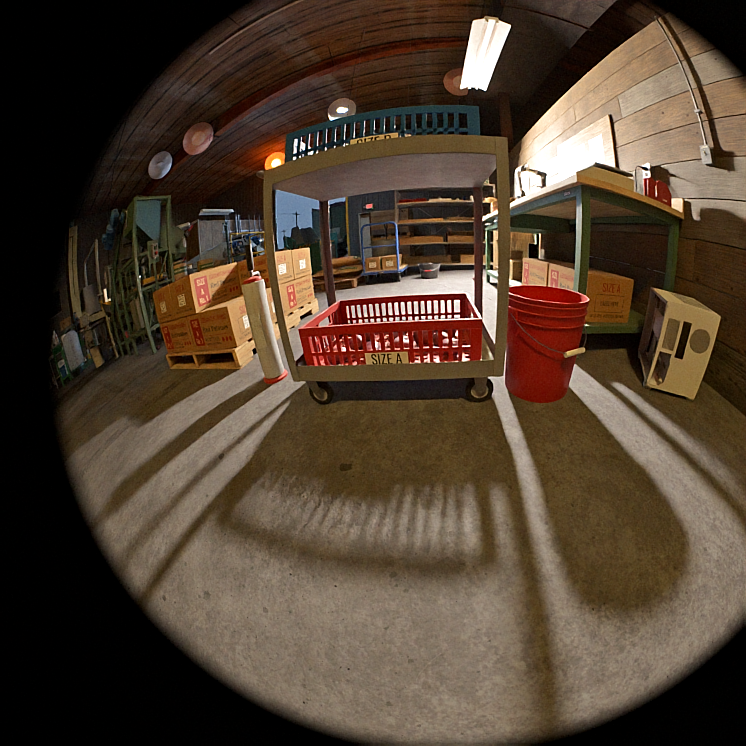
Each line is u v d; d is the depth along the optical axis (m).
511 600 0.279
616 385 0.915
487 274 3.211
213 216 7.569
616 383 0.929
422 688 0.112
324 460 0.608
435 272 3.655
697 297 0.864
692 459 0.472
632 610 0.182
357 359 0.780
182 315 0.953
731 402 0.632
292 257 1.665
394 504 0.499
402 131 0.501
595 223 1.696
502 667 0.149
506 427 0.747
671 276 0.997
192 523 0.283
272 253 0.589
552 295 0.946
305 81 2.672
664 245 1.051
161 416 0.610
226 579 0.204
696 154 0.537
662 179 0.879
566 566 0.325
